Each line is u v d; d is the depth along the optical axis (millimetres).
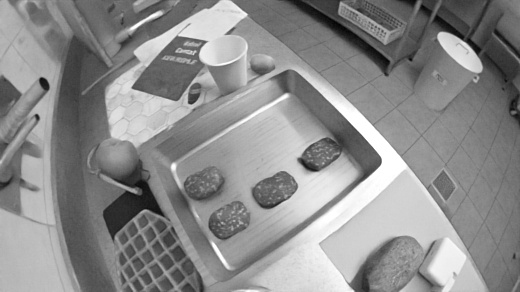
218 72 368
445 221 317
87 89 496
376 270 259
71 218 273
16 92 209
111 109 459
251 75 475
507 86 1686
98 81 508
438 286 248
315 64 1713
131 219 339
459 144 1354
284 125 415
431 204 332
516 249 891
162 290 271
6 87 175
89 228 313
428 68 1315
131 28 546
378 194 349
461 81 1109
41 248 173
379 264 263
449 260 253
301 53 1778
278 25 1985
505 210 1066
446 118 1462
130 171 350
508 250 911
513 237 946
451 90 1225
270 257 258
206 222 341
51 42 389
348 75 1655
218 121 387
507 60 1629
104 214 342
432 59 1239
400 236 287
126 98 471
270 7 2168
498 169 1229
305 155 367
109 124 439
